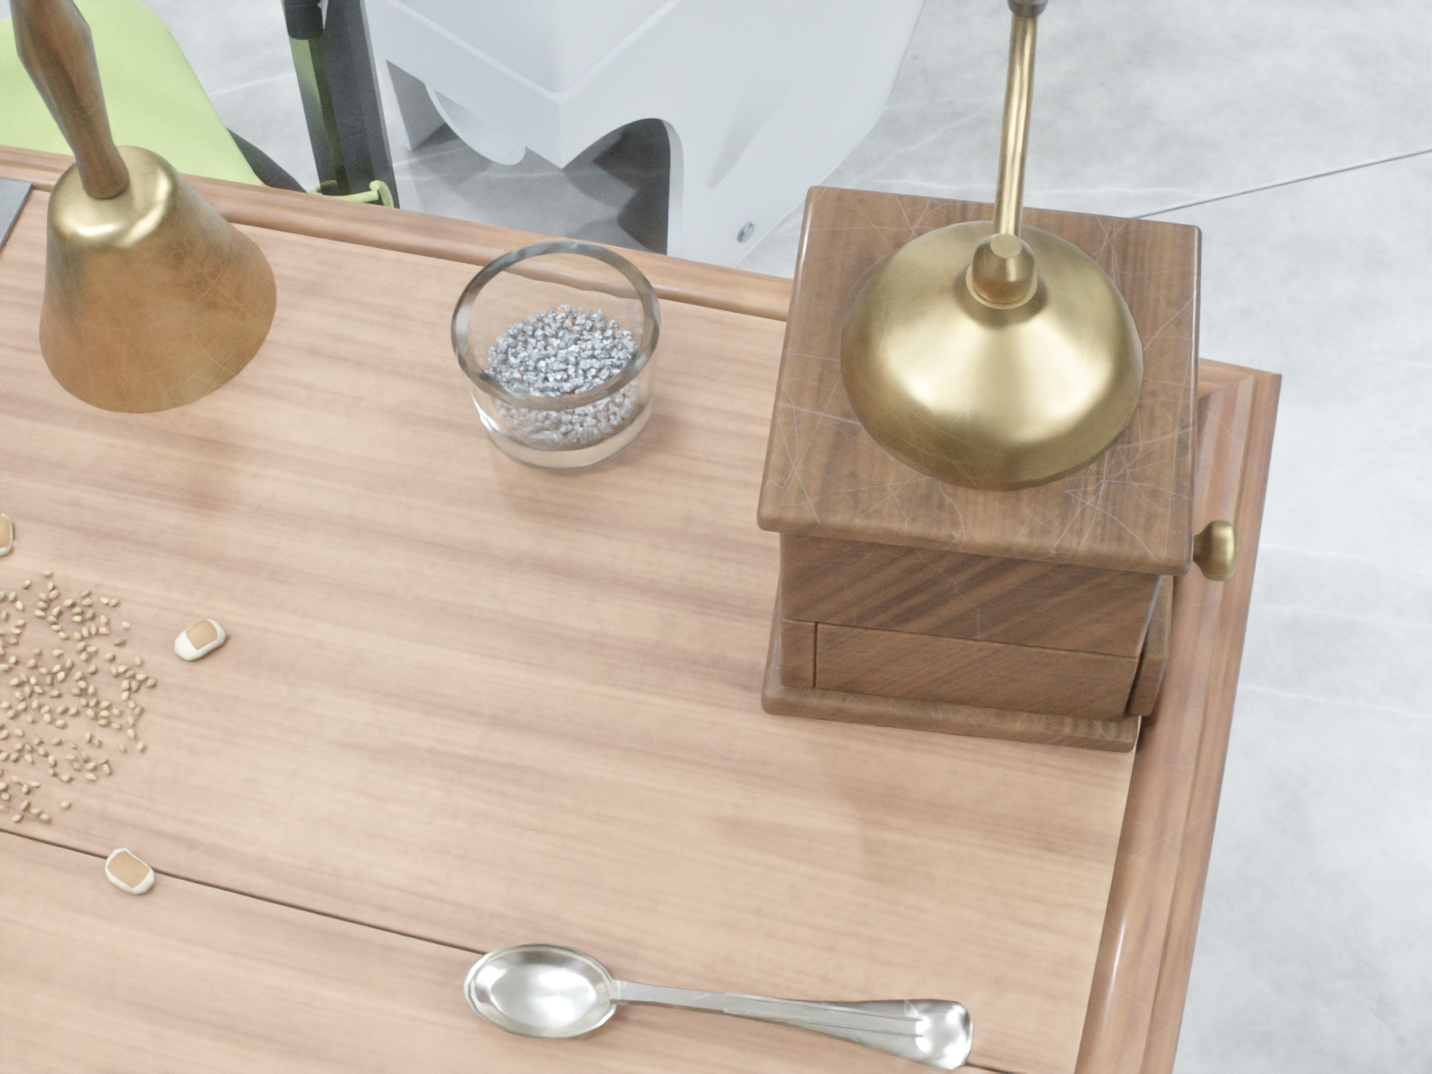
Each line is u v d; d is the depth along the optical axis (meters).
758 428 0.557
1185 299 0.465
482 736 0.517
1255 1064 1.234
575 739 0.516
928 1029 0.475
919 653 0.489
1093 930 0.489
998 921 0.491
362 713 0.521
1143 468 0.445
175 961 0.491
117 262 0.535
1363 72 1.600
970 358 0.434
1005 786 0.507
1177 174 1.554
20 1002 0.487
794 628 0.488
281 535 0.546
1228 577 0.506
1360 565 1.393
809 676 0.506
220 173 0.964
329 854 0.504
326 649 0.530
